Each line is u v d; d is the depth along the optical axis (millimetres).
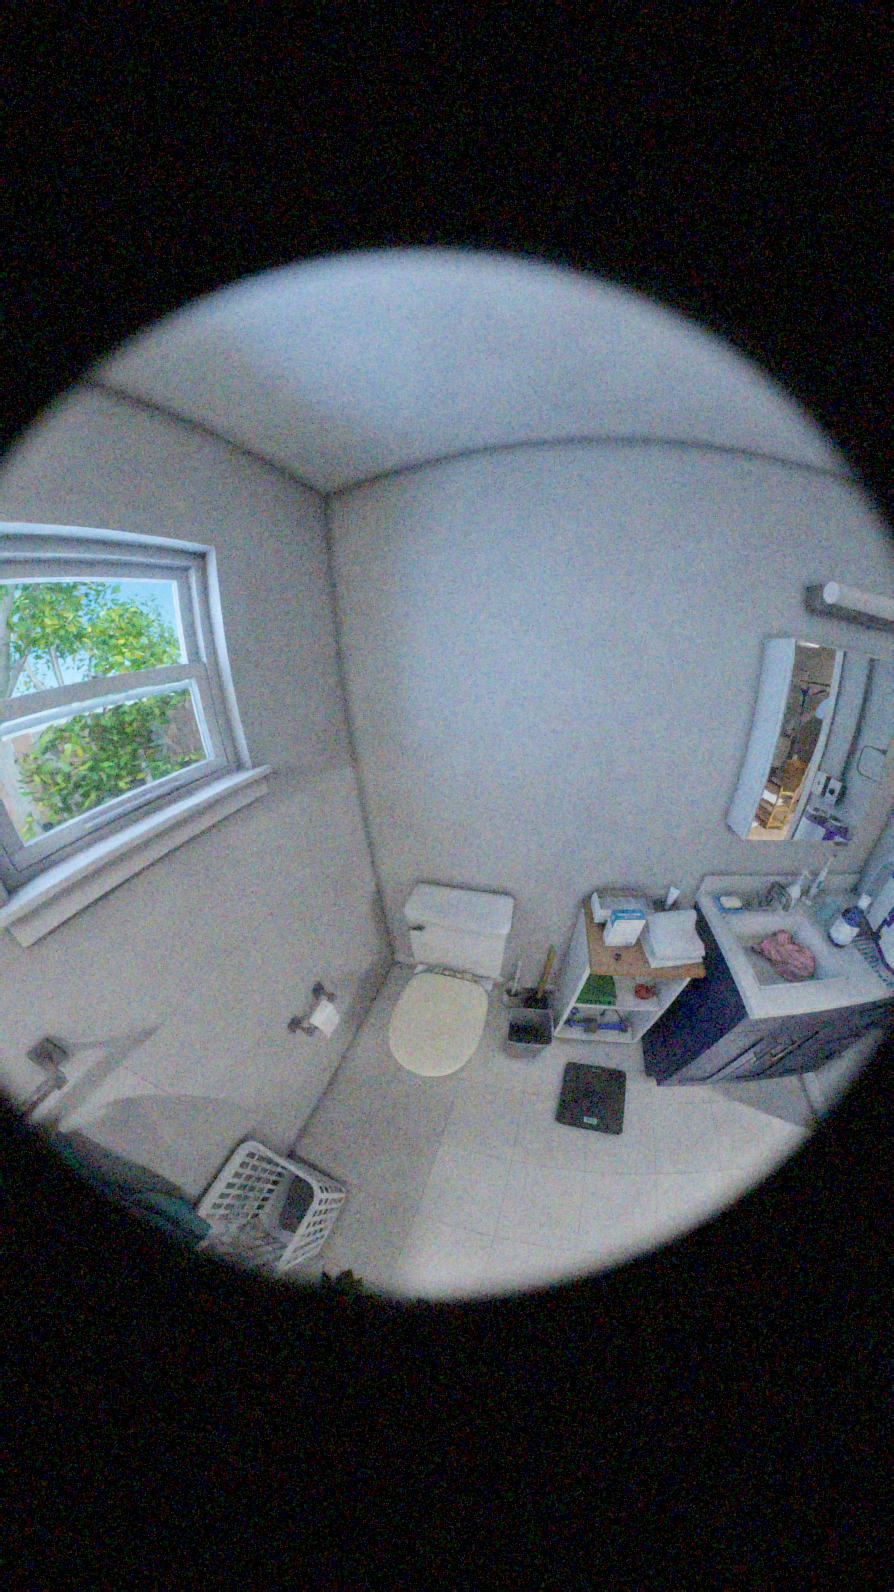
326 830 1065
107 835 422
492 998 1413
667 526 562
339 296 155
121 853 395
